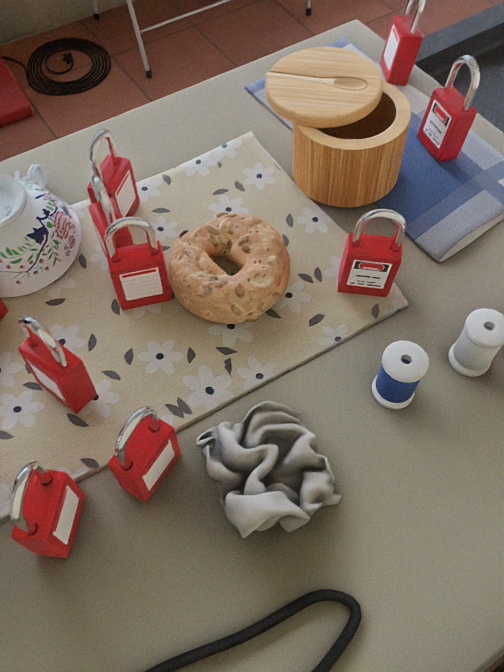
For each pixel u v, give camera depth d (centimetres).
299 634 33.2
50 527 31.8
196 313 42.5
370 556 35.4
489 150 53.0
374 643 33.0
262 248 43.5
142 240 47.7
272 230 44.8
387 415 40.0
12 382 41.1
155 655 32.7
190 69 188.7
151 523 36.3
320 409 40.3
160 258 40.9
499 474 38.0
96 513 36.6
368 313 44.1
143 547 35.6
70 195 50.5
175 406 40.2
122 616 33.7
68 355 36.9
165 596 34.2
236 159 52.5
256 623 33.1
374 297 44.8
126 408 40.1
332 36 62.2
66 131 173.6
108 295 44.9
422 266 46.6
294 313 44.1
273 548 35.6
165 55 192.3
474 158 52.5
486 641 33.1
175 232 48.1
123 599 34.1
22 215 43.0
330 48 49.6
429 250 47.1
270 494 33.8
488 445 39.0
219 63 190.3
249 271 42.4
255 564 35.1
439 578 34.7
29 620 33.6
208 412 40.0
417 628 33.4
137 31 176.9
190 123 55.2
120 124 55.1
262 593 34.3
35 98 181.1
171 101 56.8
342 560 35.2
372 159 45.3
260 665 32.4
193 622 33.5
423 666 32.5
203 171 51.7
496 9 82.2
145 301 43.9
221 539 35.8
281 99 46.4
